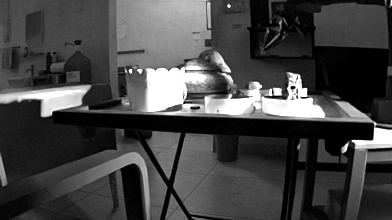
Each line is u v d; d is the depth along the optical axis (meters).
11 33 3.595
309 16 2.290
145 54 5.161
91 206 1.663
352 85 2.075
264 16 2.427
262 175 2.133
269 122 0.601
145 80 0.833
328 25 2.254
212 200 1.752
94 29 3.065
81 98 1.441
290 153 1.092
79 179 0.384
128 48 5.264
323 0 0.907
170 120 0.679
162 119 0.686
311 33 2.282
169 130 0.684
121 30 5.261
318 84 2.173
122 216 1.553
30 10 3.399
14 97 1.190
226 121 0.633
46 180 0.345
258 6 2.430
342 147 0.597
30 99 1.247
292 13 0.973
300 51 2.378
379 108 0.813
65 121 0.797
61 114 0.799
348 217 0.669
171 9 4.864
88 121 0.766
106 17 2.990
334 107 0.845
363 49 1.998
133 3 5.096
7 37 3.606
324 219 1.013
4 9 3.607
